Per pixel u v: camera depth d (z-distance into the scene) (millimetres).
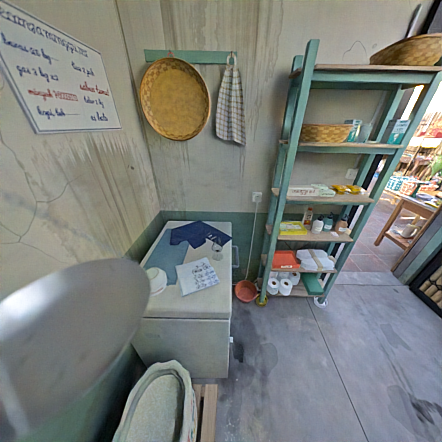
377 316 1479
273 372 1130
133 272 343
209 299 716
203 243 1039
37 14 468
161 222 1357
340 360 1195
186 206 1312
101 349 252
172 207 1318
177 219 1376
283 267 1316
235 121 981
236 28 803
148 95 921
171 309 677
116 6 770
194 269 852
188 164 1142
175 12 778
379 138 979
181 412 691
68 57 548
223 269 866
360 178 1105
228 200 1281
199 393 975
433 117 4415
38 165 479
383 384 1088
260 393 1040
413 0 752
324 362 1183
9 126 414
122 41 830
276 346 1263
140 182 1026
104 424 764
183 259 922
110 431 805
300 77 736
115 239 811
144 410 698
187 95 921
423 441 893
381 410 988
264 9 770
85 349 252
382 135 875
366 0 753
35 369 230
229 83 888
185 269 846
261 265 1541
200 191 1244
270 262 1283
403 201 1993
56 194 530
